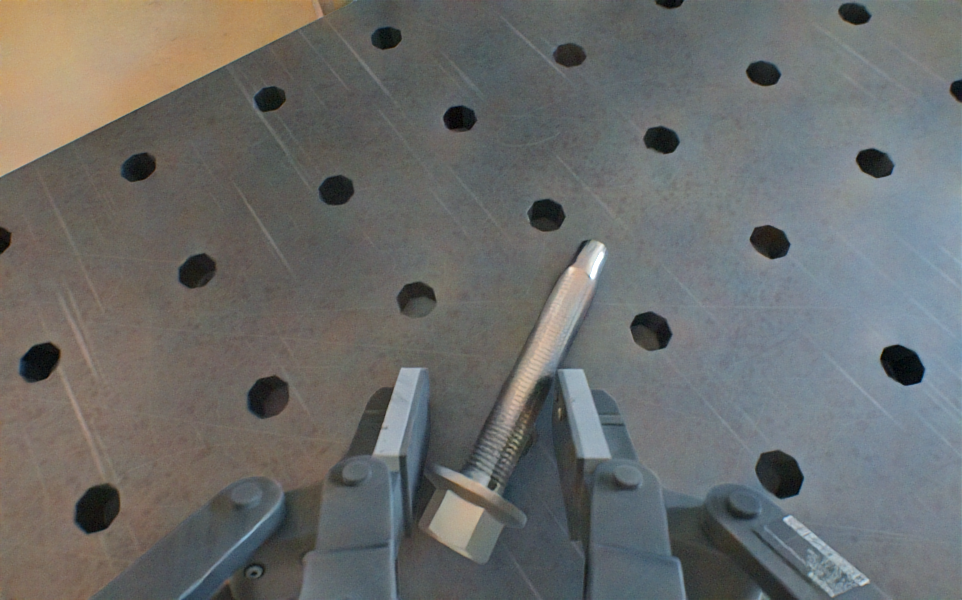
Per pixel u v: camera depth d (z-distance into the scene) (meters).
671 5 0.216
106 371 0.154
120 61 0.760
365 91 0.193
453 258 0.166
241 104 0.192
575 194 0.174
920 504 0.136
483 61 0.197
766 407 0.146
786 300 0.158
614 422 0.118
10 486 0.142
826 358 0.151
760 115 0.185
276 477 0.142
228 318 0.160
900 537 0.133
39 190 0.179
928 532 0.133
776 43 0.198
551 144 0.182
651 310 0.158
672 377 0.150
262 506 0.089
